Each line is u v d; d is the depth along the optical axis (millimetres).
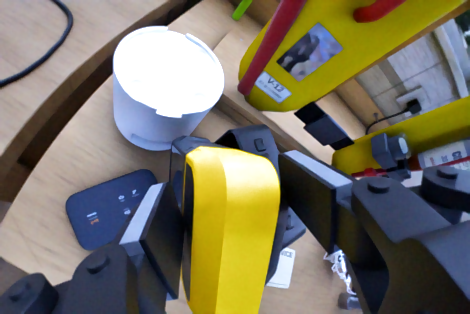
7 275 528
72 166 172
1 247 113
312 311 274
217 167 55
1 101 139
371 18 129
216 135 276
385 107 523
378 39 160
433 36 309
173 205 71
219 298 54
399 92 464
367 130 571
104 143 196
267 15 415
